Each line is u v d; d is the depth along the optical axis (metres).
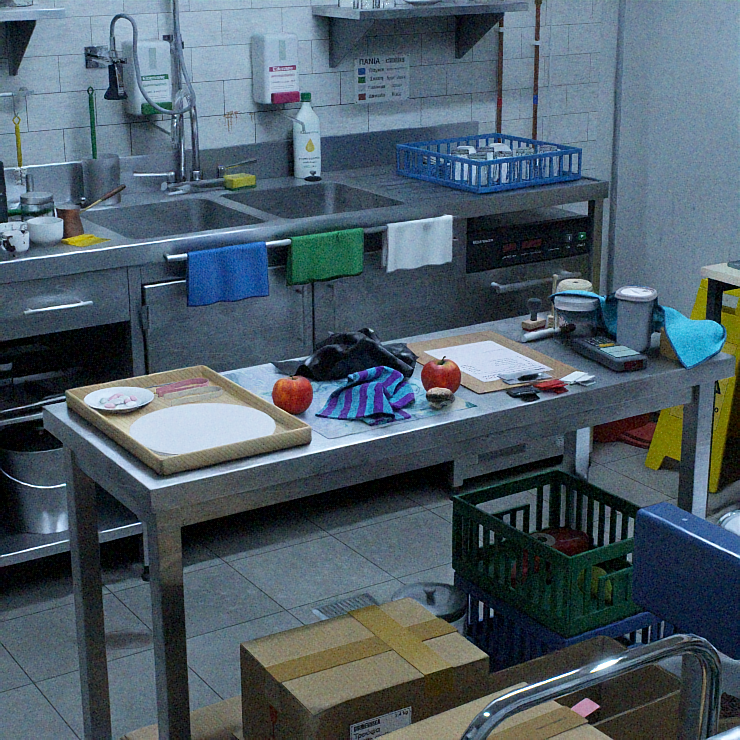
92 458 2.302
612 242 4.709
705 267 3.970
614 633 2.799
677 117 4.729
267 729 2.116
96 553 2.524
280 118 4.392
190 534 4.103
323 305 3.871
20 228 3.555
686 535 2.035
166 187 4.136
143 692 3.280
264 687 2.101
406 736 1.931
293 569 3.883
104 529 3.722
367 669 2.085
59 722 3.162
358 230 3.801
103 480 2.349
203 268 3.578
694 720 2.123
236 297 3.646
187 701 2.285
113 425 2.297
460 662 2.103
